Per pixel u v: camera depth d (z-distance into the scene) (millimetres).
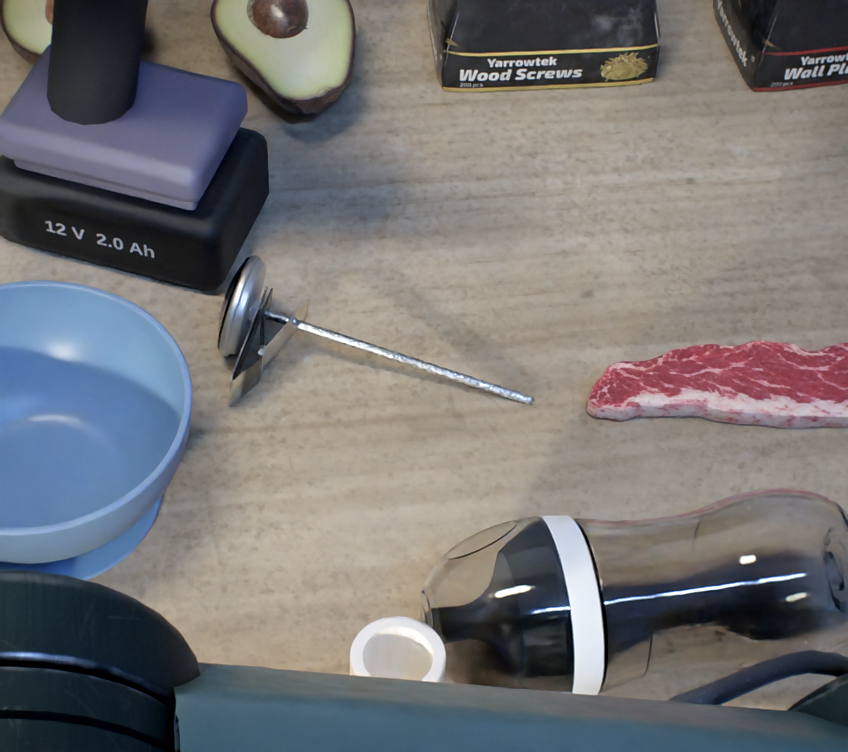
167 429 773
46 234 859
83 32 786
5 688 364
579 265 884
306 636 750
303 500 792
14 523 766
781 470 812
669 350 853
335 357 842
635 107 954
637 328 860
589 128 943
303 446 810
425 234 892
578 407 830
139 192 835
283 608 758
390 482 800
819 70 959
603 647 691
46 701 365
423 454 810
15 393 798
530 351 849
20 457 787
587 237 895
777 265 889
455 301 866
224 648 745
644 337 857
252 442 810
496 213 903
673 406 821
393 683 424
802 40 944
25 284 779
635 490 802
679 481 806
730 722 441
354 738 391
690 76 971
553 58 943
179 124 830
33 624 375
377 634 624
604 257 887
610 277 880
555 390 835
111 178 824
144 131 826
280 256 879
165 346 768
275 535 780
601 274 881
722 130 946
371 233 891
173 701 390
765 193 919
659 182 921
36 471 783
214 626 751
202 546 775
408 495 796
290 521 785
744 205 913
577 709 428
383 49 974
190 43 971
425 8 996
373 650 630
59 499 774
